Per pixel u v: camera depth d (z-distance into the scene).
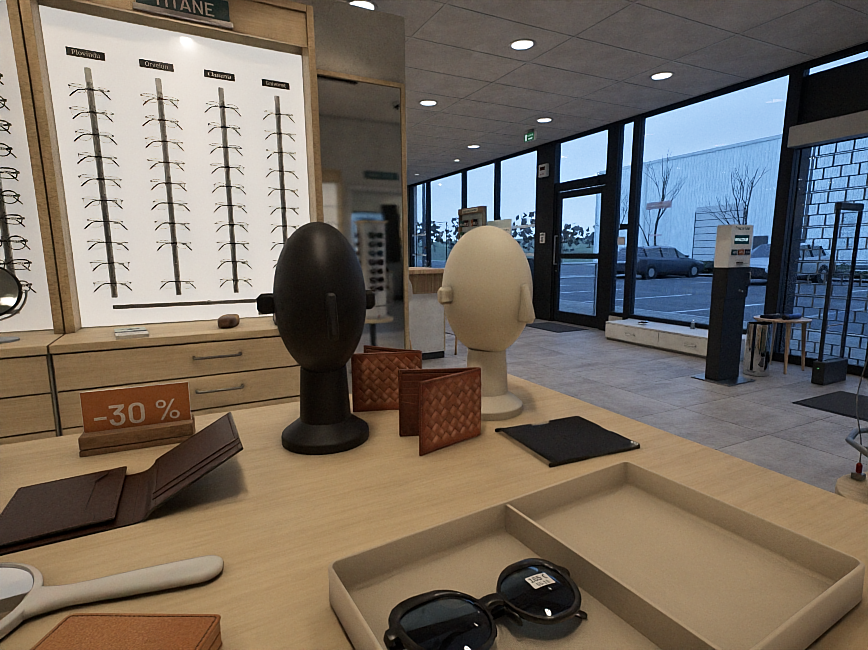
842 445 2.929
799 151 4.870
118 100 1.961
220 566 0.383
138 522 0.461
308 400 0.629
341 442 0.617
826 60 4.563
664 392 4.010
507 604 0.321
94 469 0.578
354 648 0.314
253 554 0.411
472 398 0.653
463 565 0.389
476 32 3.951
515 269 0.687
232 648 0.315
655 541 0.421
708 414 3.471
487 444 0.639
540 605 0.321
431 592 0.320
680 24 3.872
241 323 2.113
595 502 0.486
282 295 0.583
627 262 6.671
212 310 2.213
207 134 2.115
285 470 0.568
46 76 1.828
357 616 0.301
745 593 0.359
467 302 0.710
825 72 4.663
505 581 0.341
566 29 3.918
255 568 0.393
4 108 1.814
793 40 4.221
